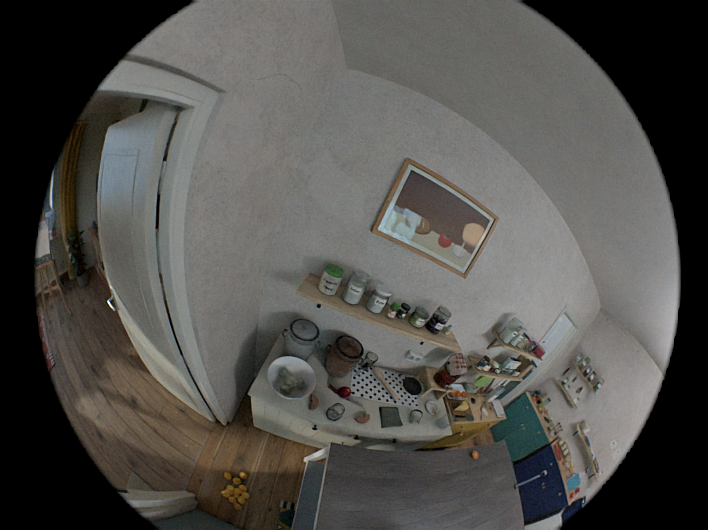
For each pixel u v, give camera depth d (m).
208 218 0.399
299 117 0.544
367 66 0.484
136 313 0.420
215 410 0.795
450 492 0.489
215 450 0.729
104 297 0.798
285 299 1.127
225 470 0.623
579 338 1.232
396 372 1.338
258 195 0.614
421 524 0.292
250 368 1.357
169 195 0.252
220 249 0.520
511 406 1.691
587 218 0.468
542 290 0.985
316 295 0.865
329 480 0.515
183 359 0.550
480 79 0.295
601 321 0.940
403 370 1.355
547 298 1.010
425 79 0.456
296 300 1.124
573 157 0.276
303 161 0.784
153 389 0.756
